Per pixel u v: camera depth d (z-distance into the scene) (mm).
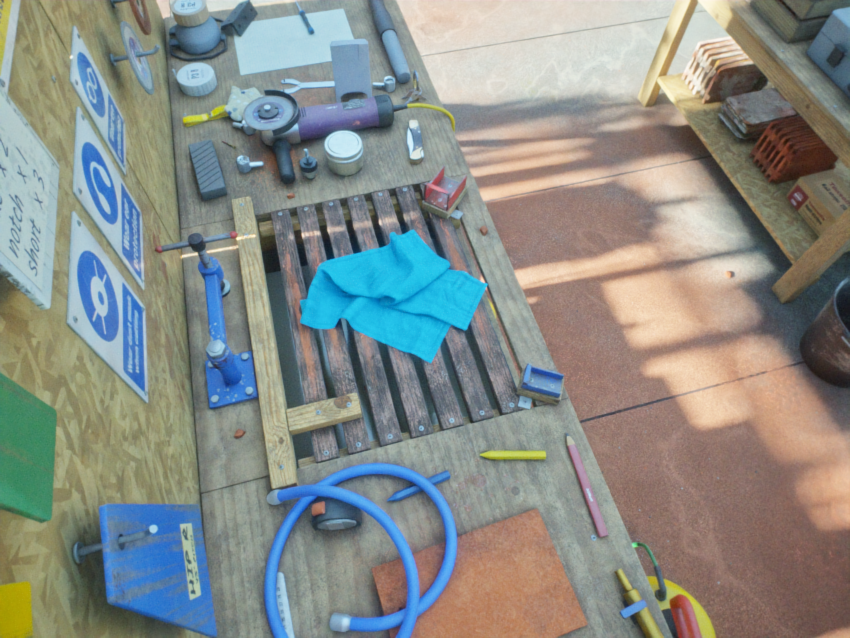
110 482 608
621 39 2852
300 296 1108
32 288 467
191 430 951
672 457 1771
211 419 979
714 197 2322
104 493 588
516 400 1004
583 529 895
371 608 835
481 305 1103
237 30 1503
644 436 1804
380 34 1486
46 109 658
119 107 953
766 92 2265
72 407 561
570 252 2170
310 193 1244
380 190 1252
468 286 1121
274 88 1418
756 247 2193
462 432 973
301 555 871
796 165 2077
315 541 881
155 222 1016
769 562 1619
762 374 1921
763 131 2220
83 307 629
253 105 1268
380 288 1079
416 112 1381
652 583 1205
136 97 1080
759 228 2242
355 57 1294
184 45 1466
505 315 1093
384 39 1474
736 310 2046
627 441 1795
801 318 2032
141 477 694
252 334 1036
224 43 1485
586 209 2281
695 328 2006
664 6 2998
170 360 921
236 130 1340
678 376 1910
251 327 1043
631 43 2836
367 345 1055
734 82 2314
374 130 1347
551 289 2082
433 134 1343
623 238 2208
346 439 964
